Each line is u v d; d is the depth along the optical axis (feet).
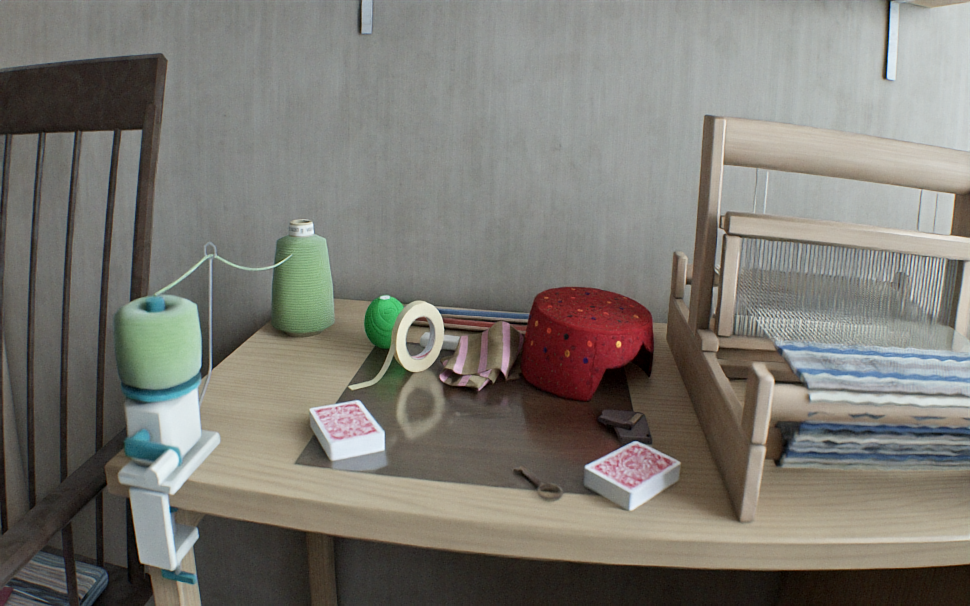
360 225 4.074
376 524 2.134
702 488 2.318
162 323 2.031
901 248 2.706
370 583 4.576
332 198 4.056
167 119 4.046
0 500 3.342
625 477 2.254
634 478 2.249
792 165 2.807
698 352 2.882
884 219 3.774
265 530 4.573
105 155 4.131
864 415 2.026
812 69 3.648
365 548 4.521
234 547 4.632
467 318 3.854
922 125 3.635
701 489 2.312
